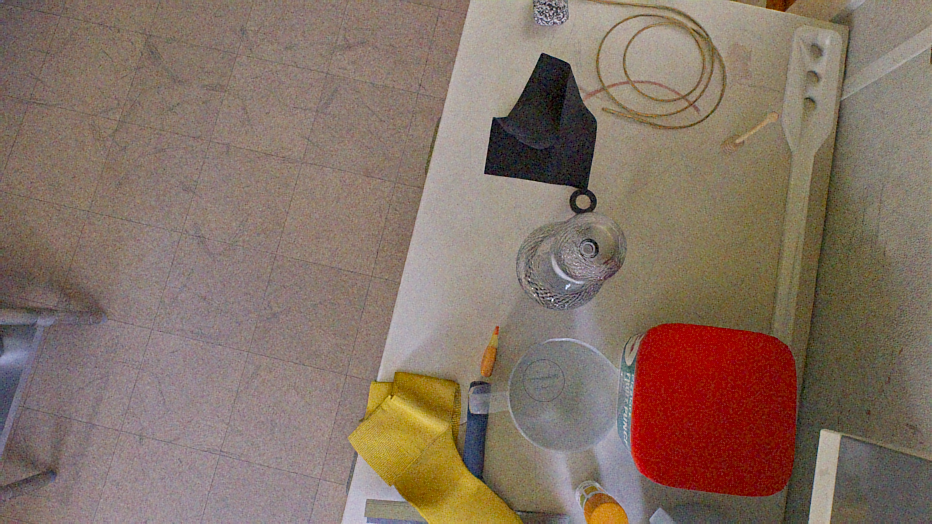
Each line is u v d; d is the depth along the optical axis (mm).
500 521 598
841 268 624
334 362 1482
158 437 1451
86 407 1461
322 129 1579
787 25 705
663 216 667
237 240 1530
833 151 682
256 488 1434
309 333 1493
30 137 1571
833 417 582
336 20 1628
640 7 707
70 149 1566
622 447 627
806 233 665
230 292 1508
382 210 1544
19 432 1451
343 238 1532
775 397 535
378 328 1496
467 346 643
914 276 516
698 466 525
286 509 1426
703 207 669
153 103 1587
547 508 617
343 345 1489
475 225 664
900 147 573
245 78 1600
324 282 1514
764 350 541
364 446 621
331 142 1573
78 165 1559
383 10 1634
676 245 662
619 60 696
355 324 1497
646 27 699
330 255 1525
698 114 686
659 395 534
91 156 1563
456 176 673
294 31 1623
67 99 1588
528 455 625
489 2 707
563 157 667
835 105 689
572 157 666
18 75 1598
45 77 1598
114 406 1462
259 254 1524
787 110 678
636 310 650
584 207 668
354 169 1562
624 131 683
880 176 593
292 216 1541
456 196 669
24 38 1615
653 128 683
